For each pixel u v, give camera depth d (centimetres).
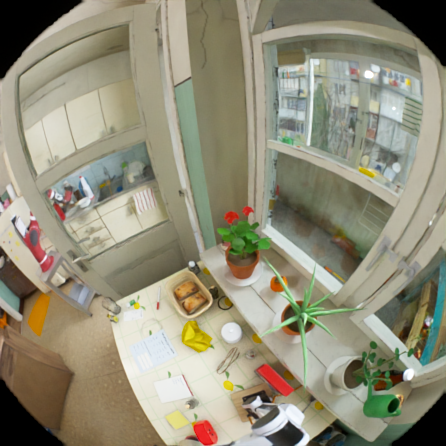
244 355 55.6
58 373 54.4
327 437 26.5
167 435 25.2
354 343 41.7
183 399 40.7
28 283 119.5
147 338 61.0
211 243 93.2
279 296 63.0
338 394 27.6
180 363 53.3
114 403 64.3
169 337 62.3
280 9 41.4
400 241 28.8
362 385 22.6
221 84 41.9
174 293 77.4
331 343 44.6
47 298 135.8
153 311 71.9
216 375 49.5
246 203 81.3
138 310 71.8
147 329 64.6
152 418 31.2
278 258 77.4
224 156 60.1
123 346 56.5
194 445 21.0
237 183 71.1
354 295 49.2
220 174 63.9
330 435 27.1
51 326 106.7
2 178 61.0
